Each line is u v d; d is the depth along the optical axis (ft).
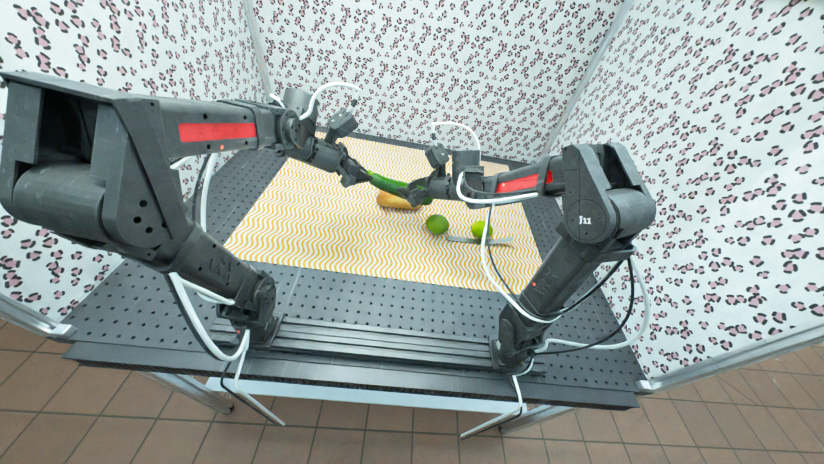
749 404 4.808
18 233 1.374
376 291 2.122
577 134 3.272
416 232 2.651
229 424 3.398
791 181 1.407
